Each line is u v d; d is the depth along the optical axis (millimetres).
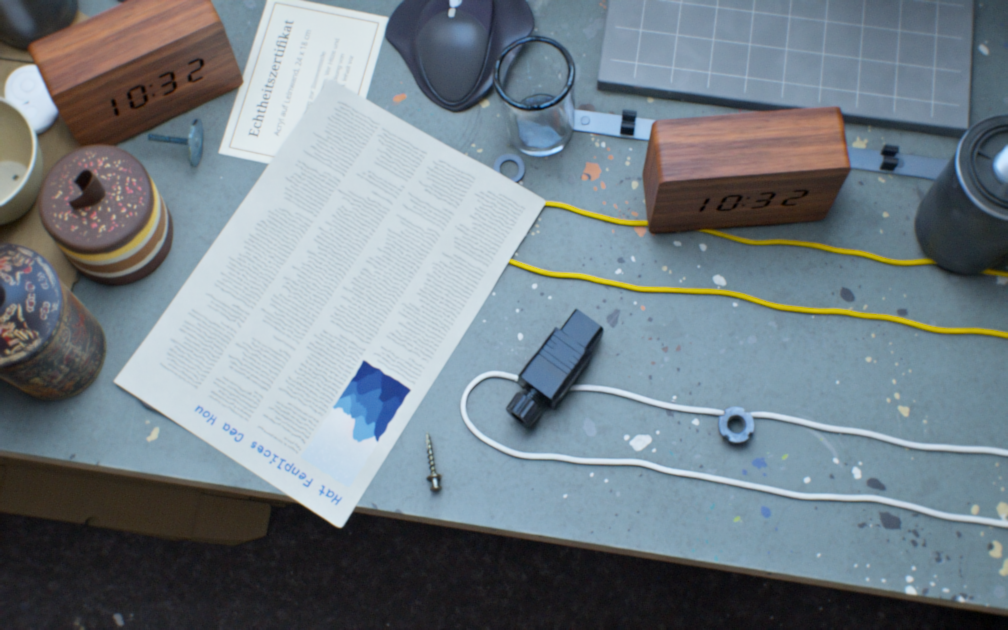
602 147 1044
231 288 1012
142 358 993
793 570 934
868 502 948
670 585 1720
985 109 1048
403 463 965
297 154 1046
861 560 935
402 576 1731
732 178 927
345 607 1720
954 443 961
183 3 982
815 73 1043
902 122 1031
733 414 959
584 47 1074
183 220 1032
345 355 992
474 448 967
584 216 1025
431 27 1043
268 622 1716
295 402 981
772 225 1019
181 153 1050
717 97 1040
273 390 985
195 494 1762
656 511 950
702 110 1053
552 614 1711
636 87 1046
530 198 1026
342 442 970
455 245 1019
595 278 1004
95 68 963
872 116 1031
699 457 962
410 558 1739
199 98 1053
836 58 1047
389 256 1017
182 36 972
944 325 990
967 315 992
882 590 932
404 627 1710
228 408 981
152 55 973
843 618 1702
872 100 1035
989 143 908
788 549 939
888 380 977
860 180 1030
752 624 1702
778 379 979
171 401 980
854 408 971
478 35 1037
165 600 1728
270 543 1749
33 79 1058
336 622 1714
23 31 1045
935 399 972
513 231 1018
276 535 1752
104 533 1758
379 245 1021
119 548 1751
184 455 970
